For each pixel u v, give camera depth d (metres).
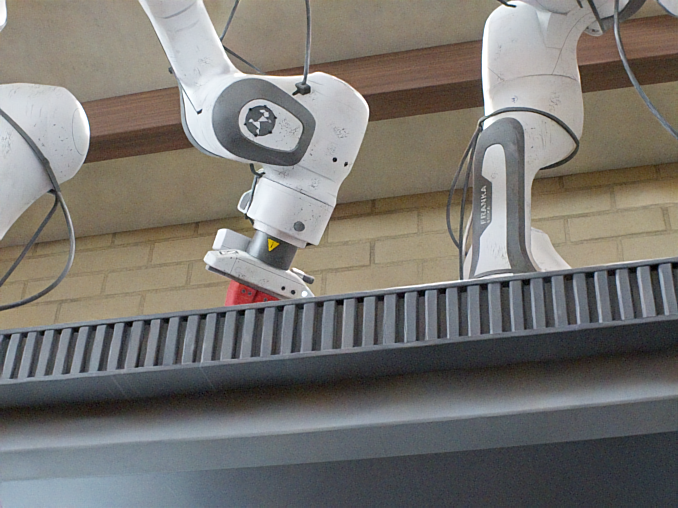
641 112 3.268
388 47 3.123
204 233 3.725
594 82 2.972
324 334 0.670
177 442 0.699
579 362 0.662
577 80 1.245
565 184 3.474
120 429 0.713
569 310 0.642
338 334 0.671
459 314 0.656
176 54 1.261
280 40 3.122
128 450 0.712
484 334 0.641
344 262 3.499
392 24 3.057
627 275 0.643
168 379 0.690
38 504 0.885
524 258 1.130
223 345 0.683
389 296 0.676
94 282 3.710
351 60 3.152
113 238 3.818
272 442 0.693
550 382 0.658
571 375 0.657
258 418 0.693
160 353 0.695
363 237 3.544
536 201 3.461
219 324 0.698
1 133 1.065
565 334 0.632
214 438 0.693
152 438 0.703
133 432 0.709
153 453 0.713
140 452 0.713
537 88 1.216
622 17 1.251
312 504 0.856
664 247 3.237
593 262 3.269
